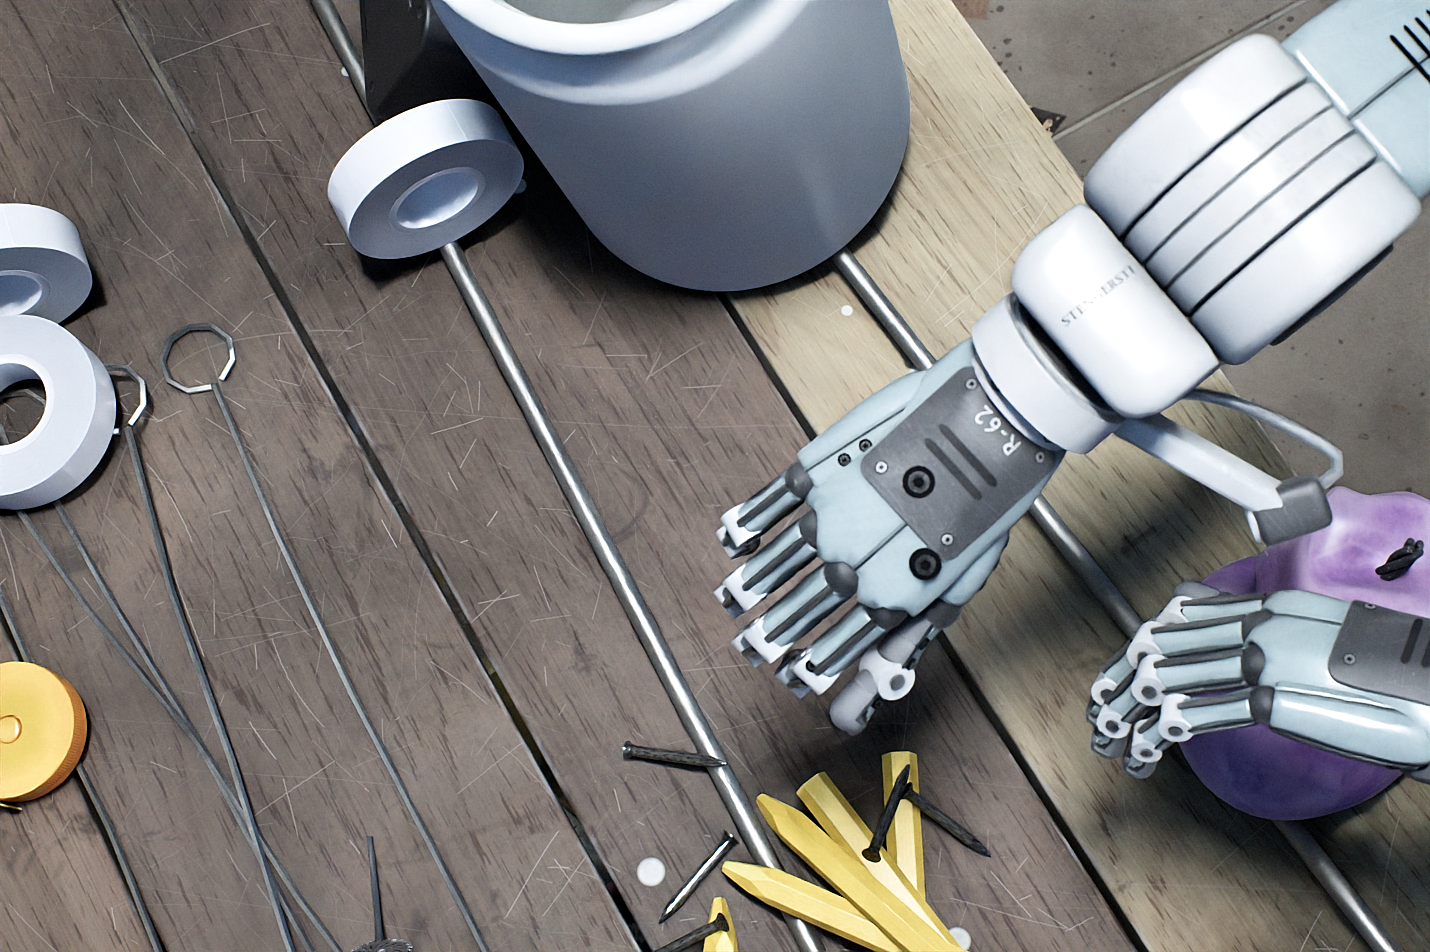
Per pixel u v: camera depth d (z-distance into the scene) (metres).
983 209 0.798
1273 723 0.517
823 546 0.514
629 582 0.742
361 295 0.797
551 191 0.809
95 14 0.847
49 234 0.749
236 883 0.723
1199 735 0.691
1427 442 1.553
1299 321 0.466
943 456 0.504
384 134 0.725
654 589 0.752
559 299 0.793
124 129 0.828
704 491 0.764
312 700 0.744
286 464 0.776
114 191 0.819
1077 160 1.647
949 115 0.812
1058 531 0.739
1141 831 0.714
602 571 0.755
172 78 0.834
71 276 0.769
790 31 0.609
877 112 0.716
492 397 0.780
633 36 0.580
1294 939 0.700
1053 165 0.803
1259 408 0.508
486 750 0.735
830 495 0.513
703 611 0.748
